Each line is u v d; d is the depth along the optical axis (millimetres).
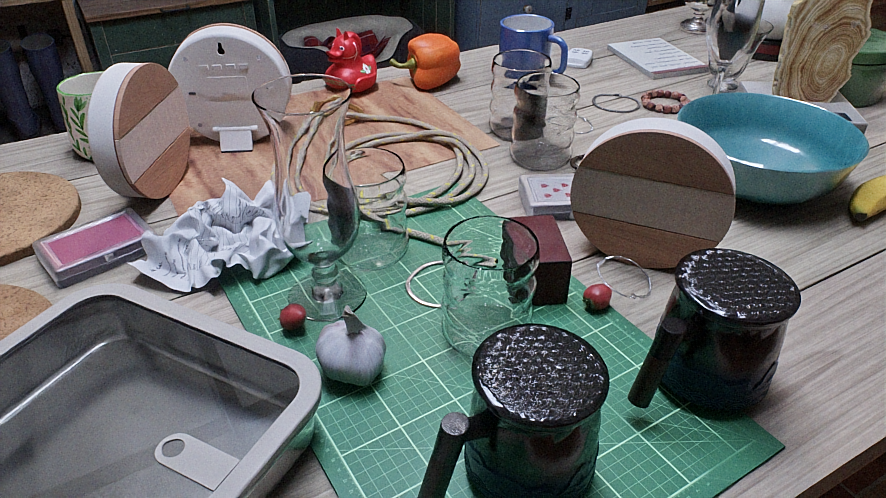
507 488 431
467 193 771
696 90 1040
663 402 532
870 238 720
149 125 734
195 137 905
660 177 616
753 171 700
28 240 692
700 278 497
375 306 624
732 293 483
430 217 745
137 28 2392
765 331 473
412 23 3013
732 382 495
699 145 587
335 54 975
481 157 848
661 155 605
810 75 893
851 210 741
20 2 2213
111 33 2359
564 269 603
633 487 470
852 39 862
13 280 658
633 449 496
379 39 3101
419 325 603
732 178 609
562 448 407
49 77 2356
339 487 469
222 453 427
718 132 855
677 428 511
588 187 651
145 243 668
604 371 424
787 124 836
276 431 440
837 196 789
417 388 543
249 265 642
